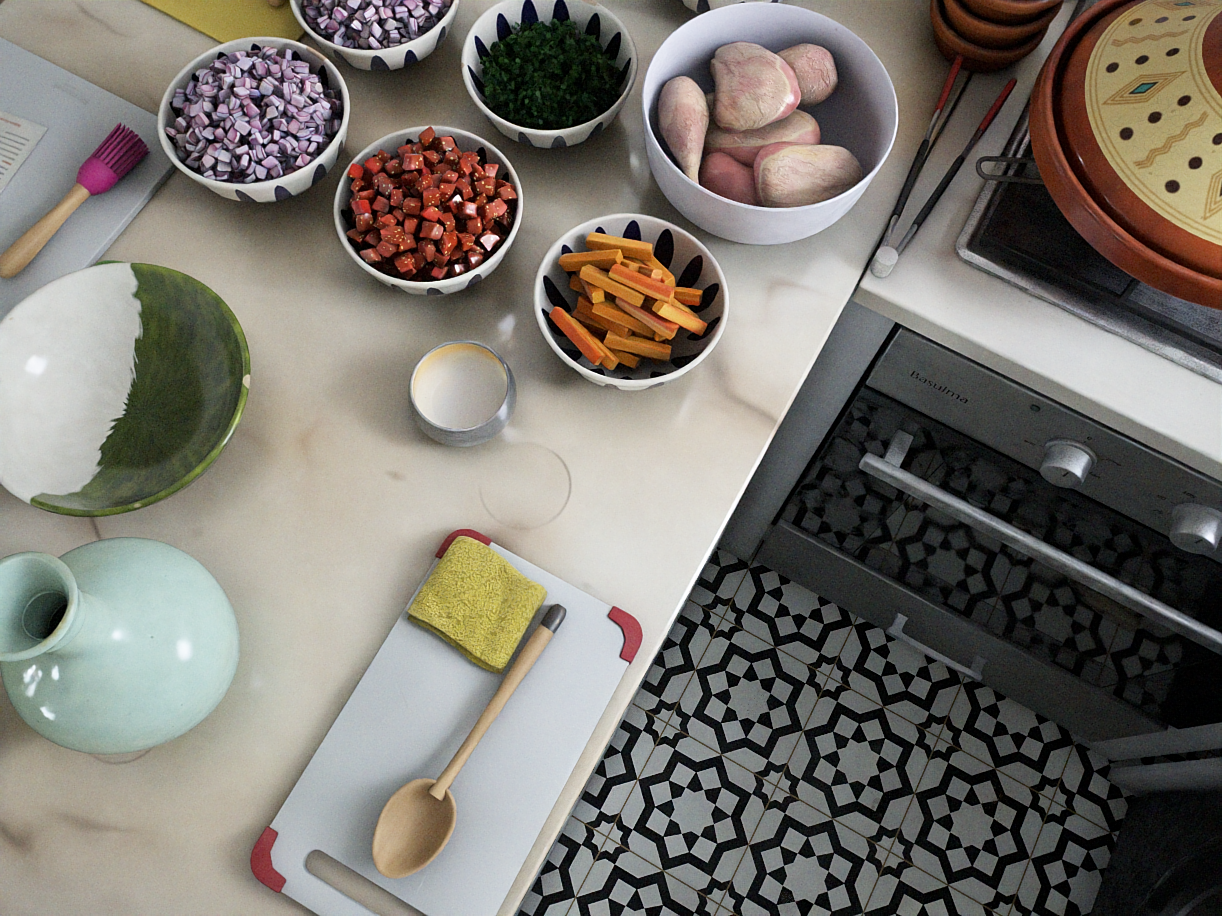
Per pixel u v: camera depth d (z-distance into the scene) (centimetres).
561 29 86.4
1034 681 143.9
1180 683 119.2
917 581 134.6
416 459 78.2
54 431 74.7
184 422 76.4
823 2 95.4
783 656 168.2
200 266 83.7
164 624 61.2
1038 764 163.1
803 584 160.4
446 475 77.8
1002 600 125.5
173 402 77.0
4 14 92.4
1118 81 73.6
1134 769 155.4
